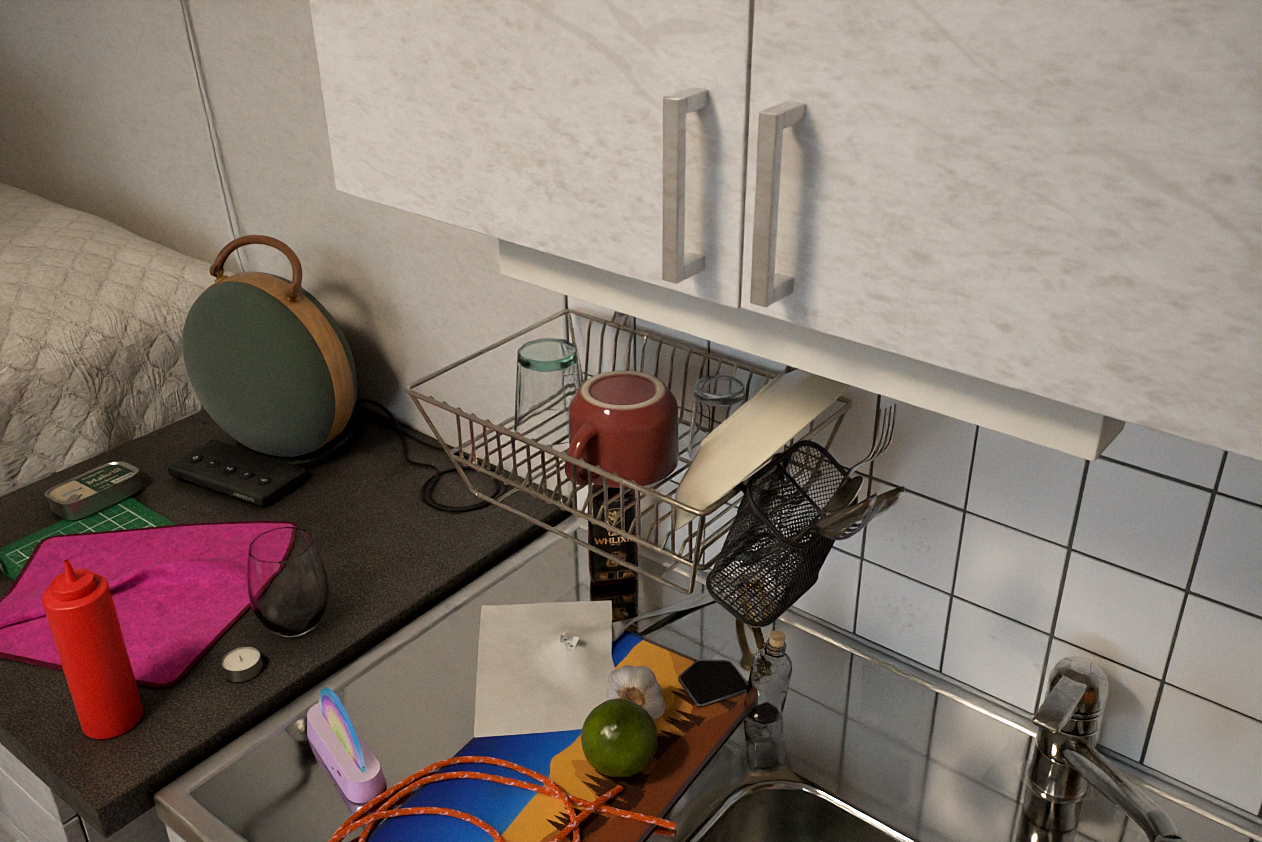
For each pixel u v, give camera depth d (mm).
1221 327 562
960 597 1158
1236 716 1020
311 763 1123
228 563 1358
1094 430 662
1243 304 552
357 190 945
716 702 1185
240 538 1418
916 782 1094
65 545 1406
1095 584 1055
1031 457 1046
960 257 633
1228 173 534
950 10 585
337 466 1567
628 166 755
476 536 1420
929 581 1173
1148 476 984
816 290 700
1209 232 549
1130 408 606
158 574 1332
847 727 1157
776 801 1103
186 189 1793
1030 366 632
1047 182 587
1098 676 1024
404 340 1591
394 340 1605
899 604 1209
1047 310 613
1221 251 549
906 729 1154
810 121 658
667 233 717
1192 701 1041
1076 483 1028
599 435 1124
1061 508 1047
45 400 1559
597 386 1165
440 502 1487
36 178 2097
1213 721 1036
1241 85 518
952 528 1130
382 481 1532
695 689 1199
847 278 683
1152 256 569
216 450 1566
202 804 1080
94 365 1598
